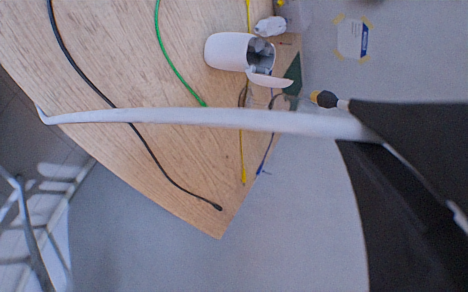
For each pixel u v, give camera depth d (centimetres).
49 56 10.3
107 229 64.1
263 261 48.4
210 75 27.8
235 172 44.4
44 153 66.4
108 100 16.3
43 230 69.9
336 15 44.1
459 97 35.8
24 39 7.9
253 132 45.6
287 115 5.8
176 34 20.3
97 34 13.1
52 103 11.9
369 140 5.7
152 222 62.1
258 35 34.3
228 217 49.2
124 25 14.9
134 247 58.0
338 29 47.2
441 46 30.8
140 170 22.7
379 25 38.9
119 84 17.0
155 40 18.4
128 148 20.4
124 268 54.1
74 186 80.8
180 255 53.9
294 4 32.0
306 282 42.6
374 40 43.3
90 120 9.2
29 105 54.8
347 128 5.4
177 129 26.0
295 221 52.6
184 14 19.9
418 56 37.8
